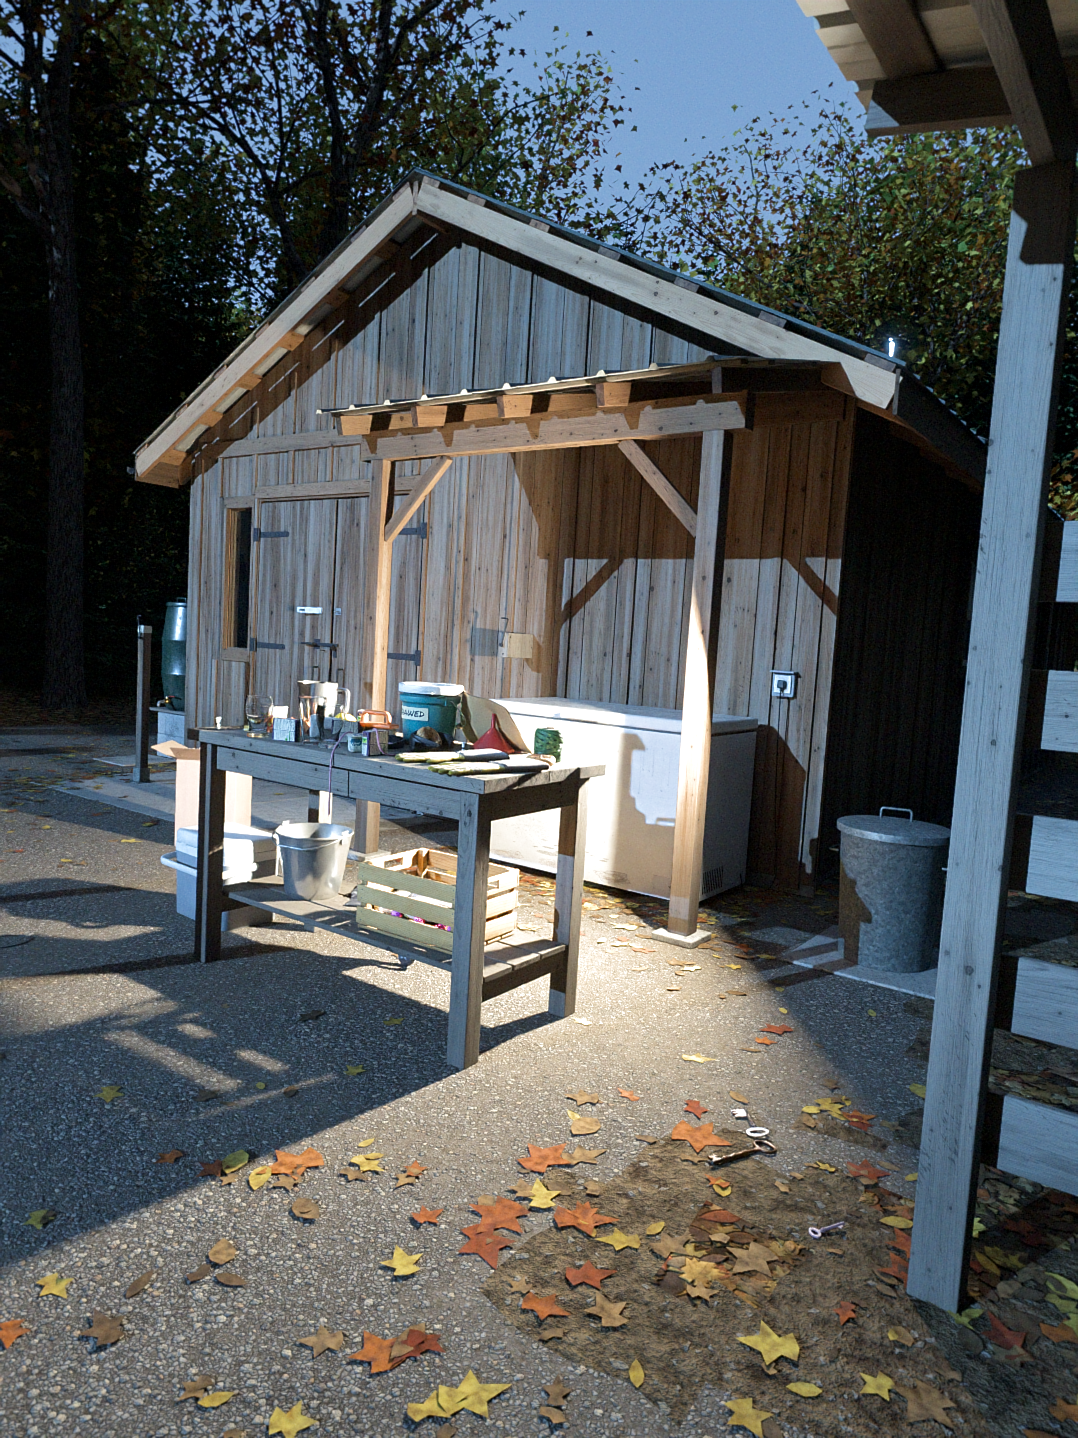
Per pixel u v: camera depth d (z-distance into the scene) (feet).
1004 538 5.312
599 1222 6.282
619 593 16.853
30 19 31.094
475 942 8.337
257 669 22.879
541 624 17.878
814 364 12.855
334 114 36.269
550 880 15.088
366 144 39.227
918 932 11.490
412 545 19.751
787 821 15.111
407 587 19.875
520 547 18.107
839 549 14.531
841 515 14.495
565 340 17.345
